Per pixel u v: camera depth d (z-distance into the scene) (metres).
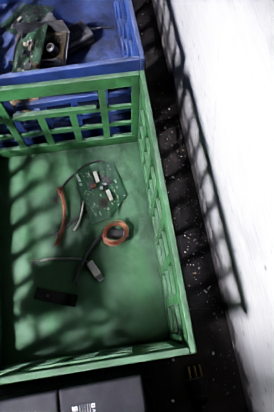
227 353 0.612
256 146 0.398
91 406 0.451
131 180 0.704
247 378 0.561
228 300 0.601
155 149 0.493
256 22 0.355
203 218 0.687
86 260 0.648
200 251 0.669
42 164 0.713
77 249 0.658
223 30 0.443
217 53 0.476
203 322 0.628
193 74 0.606
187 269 0.658
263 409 0.508
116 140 0.713
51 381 0.547
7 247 0.658
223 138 0.504
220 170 0.539
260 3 0.341
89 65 0.538
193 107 0.637
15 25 0.763
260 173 0.399
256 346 0.498
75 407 0.451
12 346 0.603
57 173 0.707
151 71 0.801
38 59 0.728
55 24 0.735
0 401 0.453
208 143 0.579
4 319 0.616
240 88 0.418
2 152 0.692
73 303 0.596
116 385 0.460
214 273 0.656
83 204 0.679
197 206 0.698
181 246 0.672
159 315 0.622
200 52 0.549
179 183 0.713
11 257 0.652
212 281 0.651
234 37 0.413
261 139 0.383
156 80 0.793
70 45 0.773
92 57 0.800
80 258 0.649
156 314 0.622
